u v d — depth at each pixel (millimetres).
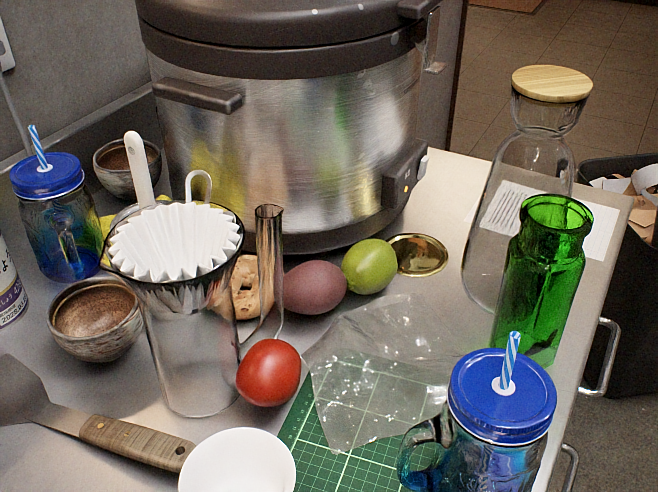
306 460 555
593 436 1513
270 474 515
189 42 624
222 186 718
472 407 426
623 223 836
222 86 638
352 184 720
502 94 3031
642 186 1462
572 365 643
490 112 2880
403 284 743
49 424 585
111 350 612
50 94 815
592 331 681
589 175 1583
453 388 439
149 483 542
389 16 626
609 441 1502
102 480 544
